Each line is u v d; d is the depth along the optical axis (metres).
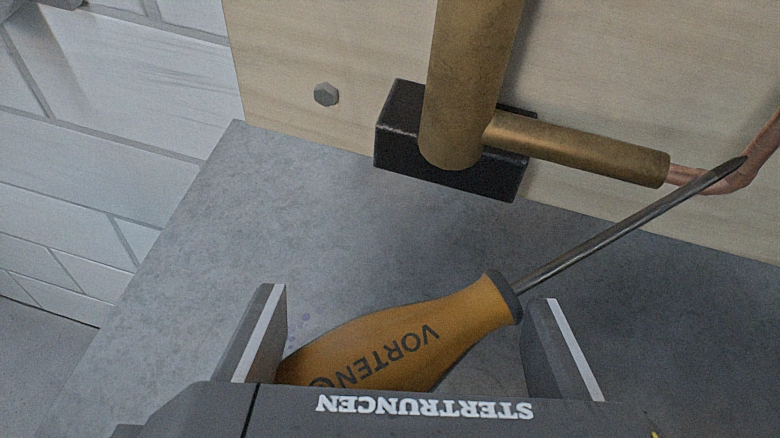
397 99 0.308
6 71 0.656
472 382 0.463
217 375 0.136
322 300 0.494
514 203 0.569
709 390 0.472
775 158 0.291
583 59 0.277
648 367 0.480
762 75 0.257
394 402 0.115
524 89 0.301
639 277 0.530
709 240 0.352
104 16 0.545
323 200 0.554
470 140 0.272
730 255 0.551
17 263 1.187
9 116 0.735
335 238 0.531
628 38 0.262
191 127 0.644
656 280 0.529
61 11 0.554
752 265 0.546
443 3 0.222
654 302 0.516
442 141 0.273
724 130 0.286
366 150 0.375
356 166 0.581
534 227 0.554
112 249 0.982
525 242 0.543
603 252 0.543
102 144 0.726
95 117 0.681
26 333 1.372
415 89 0.313
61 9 0.552
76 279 1.156
